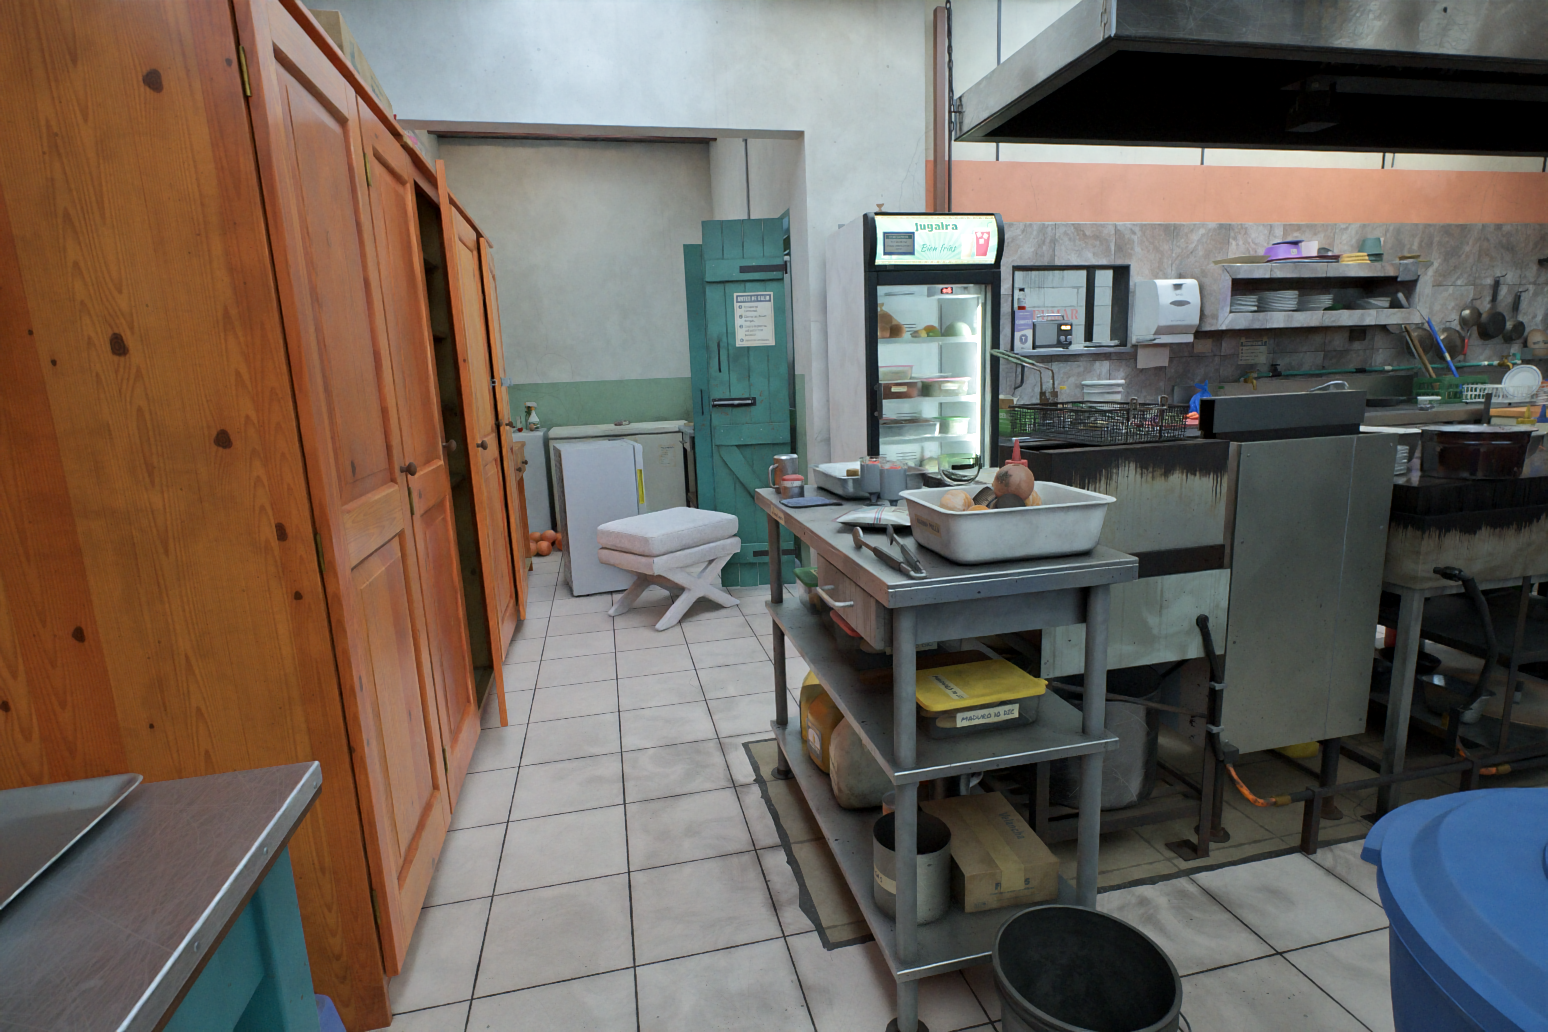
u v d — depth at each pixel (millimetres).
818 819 1882
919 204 3832
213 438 1273
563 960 1679
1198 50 1761
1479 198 4590
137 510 1267
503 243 6163
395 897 1533
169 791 755
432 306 2854
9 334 1187
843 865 1694
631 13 3393
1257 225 4278
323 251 1437
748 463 4339
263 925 730
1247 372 4264
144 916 575
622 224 6337
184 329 1237
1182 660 1952
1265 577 1860
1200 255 4232
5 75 1131
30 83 1139
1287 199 4300
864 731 1470
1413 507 1905
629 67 3430
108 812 721
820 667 1794
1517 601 2434
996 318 3329
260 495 1304
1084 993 1358
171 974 526
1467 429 2085
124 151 1178
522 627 3960
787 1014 1515
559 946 1721
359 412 1571
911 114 3745
